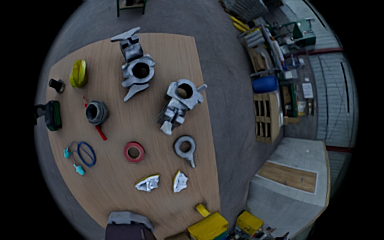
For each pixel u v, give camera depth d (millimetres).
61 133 105
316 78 1893
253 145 2155
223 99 1582
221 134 1578
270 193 1603
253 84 2042
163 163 317
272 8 1703
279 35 2463
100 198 171
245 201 2377
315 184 791
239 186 2009
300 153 2263
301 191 973
